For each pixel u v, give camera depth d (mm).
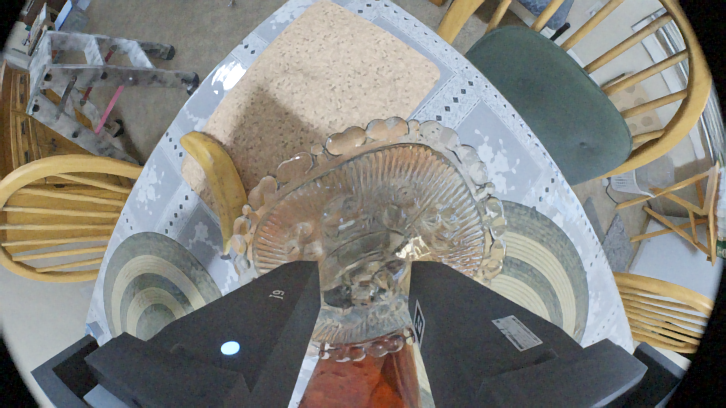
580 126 248
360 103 228
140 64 752
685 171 490
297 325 65
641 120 636
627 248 888
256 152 235
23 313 281
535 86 264
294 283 79
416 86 225
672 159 559
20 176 141
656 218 731
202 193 240
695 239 381
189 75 932
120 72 584
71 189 626
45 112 360
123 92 1074
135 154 1068
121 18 1083
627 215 895
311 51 230
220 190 200
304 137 232
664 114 496
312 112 231
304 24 230
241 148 236
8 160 312
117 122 1018
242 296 67
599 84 799
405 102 226
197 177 240
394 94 226
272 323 55
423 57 224
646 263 758
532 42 213
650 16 282
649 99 534
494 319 51
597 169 279
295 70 232
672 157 554
